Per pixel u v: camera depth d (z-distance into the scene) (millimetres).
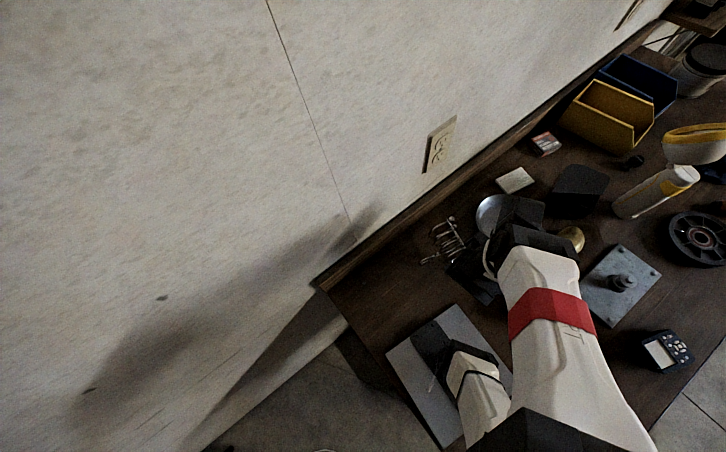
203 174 228
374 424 1258
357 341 1412
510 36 373
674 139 456
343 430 1261
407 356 542
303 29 194
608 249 596
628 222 616
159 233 243
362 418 1272
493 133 624
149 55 152
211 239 291
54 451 406
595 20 521
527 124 672
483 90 438
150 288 286
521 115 659
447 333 552
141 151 185
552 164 697
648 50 825
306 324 809
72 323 254
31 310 218
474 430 250
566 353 179
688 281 553
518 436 141
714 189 626
